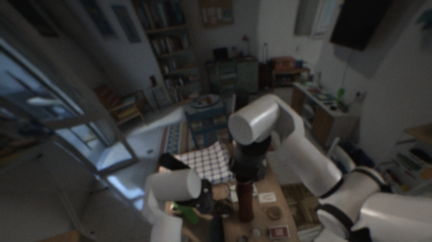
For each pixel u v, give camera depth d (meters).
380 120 1.343
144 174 2.117
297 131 0.279
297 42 2.734
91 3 2.099
